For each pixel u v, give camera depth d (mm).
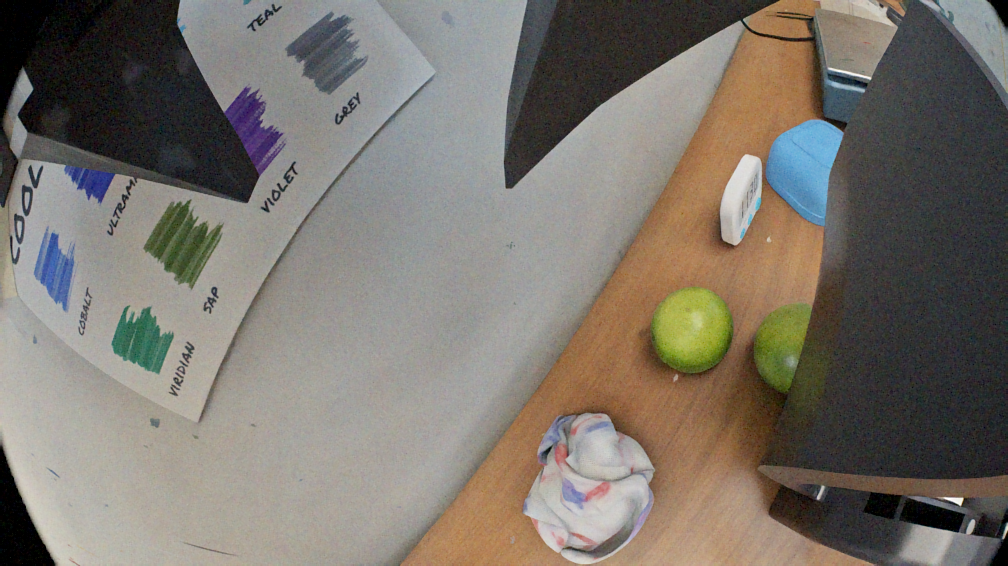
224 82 83
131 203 68
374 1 110
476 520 228
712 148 307
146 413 86
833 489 80
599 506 158
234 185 68
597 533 160
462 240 199
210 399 115
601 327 271
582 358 265
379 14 115
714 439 185
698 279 249
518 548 202
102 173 52
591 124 242
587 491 161
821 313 71
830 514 68
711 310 181
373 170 148
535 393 268
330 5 98
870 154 54
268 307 131
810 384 60
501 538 212
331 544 193
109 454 62
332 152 129
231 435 126
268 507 149
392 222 165
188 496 104
